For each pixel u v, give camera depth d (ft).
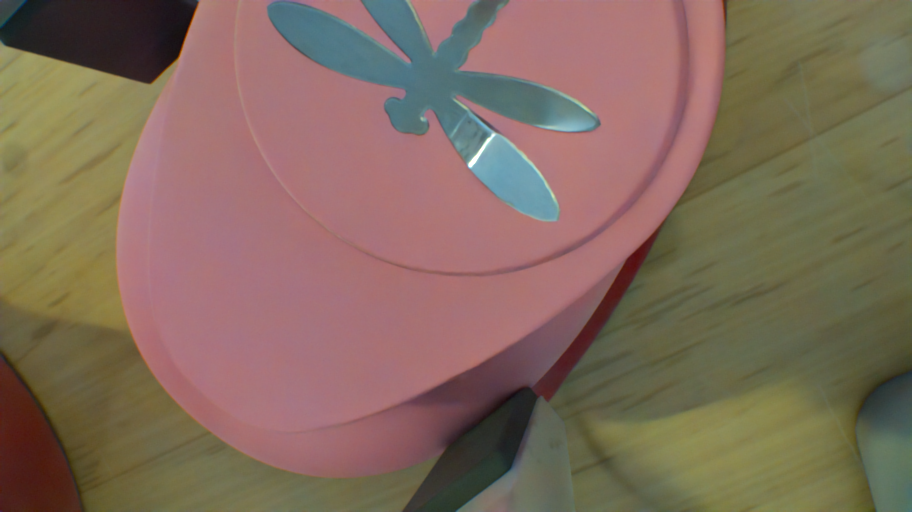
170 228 0.292
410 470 0.503
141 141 0.351
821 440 0.460
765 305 0.446
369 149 0.266
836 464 0.462
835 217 0.428
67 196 0.493
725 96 0.422
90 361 0.520
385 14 0.253
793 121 0.419
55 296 0.512
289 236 0.283
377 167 0.267
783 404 0.458
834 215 0.428
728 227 0.438
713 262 0.444
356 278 0.283
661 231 0.445
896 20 0.397
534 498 0.243
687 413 0.468
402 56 0.256
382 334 0.287
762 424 0.463
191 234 0.291
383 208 0.270
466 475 0.261
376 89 0.260
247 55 0.264
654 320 0.457
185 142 0.280
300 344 0.296
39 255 0.507
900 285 0.431
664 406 0.469
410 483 0.506
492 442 0.277
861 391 0.449
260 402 0.311
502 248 0.267
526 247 0.266
